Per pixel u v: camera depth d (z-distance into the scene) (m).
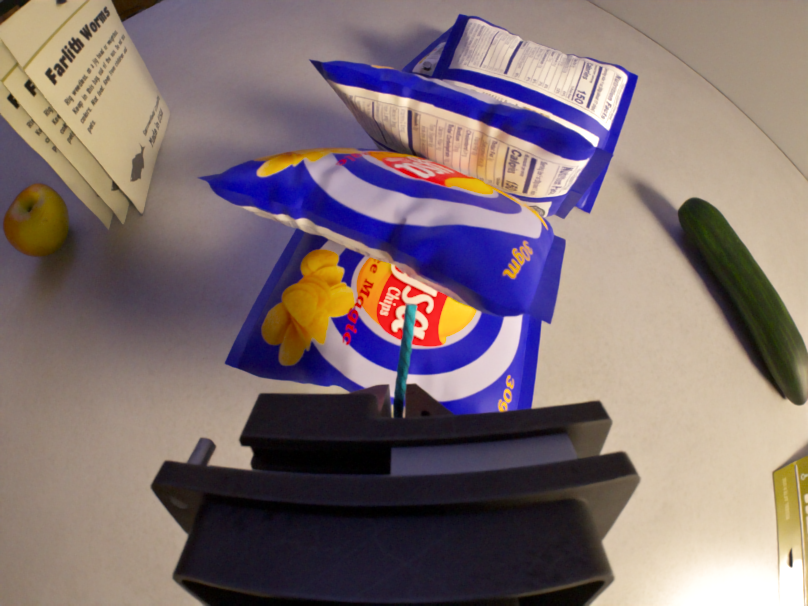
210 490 0.062
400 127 0.182
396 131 0.187
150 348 0.222
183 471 0.066
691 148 0.301
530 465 0.070
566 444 0.073
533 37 0.383
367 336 0.173
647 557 0.159
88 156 0.209
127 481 0.183
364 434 0.078
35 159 0.339
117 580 0.151
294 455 0.084
